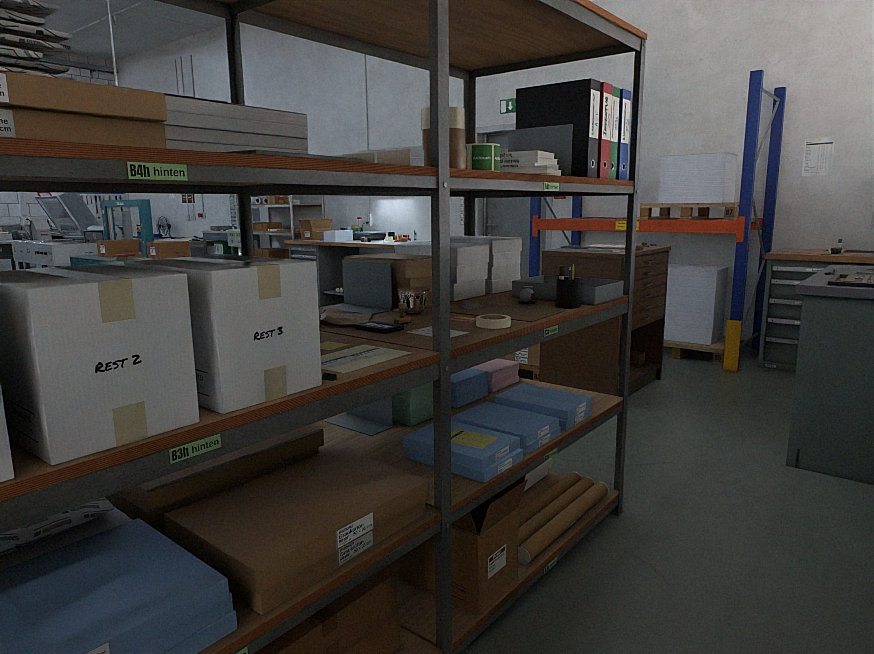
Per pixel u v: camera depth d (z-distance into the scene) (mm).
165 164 919
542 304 2230
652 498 2718
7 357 907
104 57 11525
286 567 1216
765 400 4056
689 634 1857
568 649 1799
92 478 888
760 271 5209
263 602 1187
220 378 1060
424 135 1535
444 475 1564
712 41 5356
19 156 774
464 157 1540
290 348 1170
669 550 2308
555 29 2099
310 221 8197
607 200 6162
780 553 2282
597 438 3421
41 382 840
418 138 7522
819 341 2871
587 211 6312
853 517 2539
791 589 2069
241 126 1470
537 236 5673
